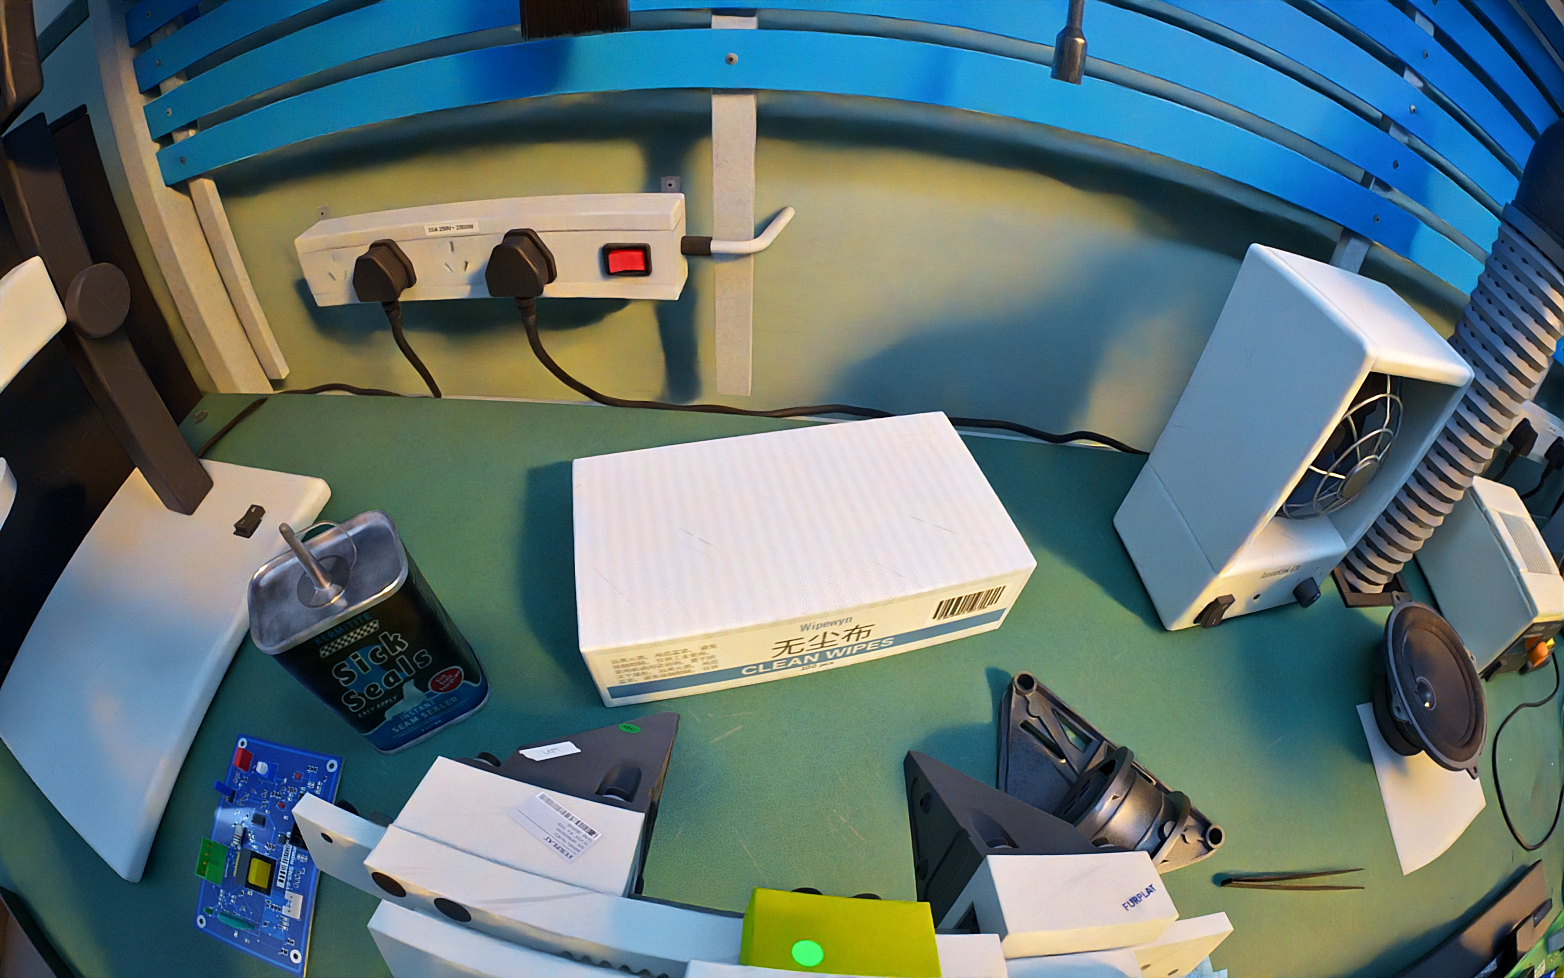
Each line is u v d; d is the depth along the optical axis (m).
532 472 0.392
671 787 0.256
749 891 0.223
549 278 0.345
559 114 0.349
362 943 0.185
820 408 0.479
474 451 0.405
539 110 0.347
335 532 0.217
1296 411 0.203
